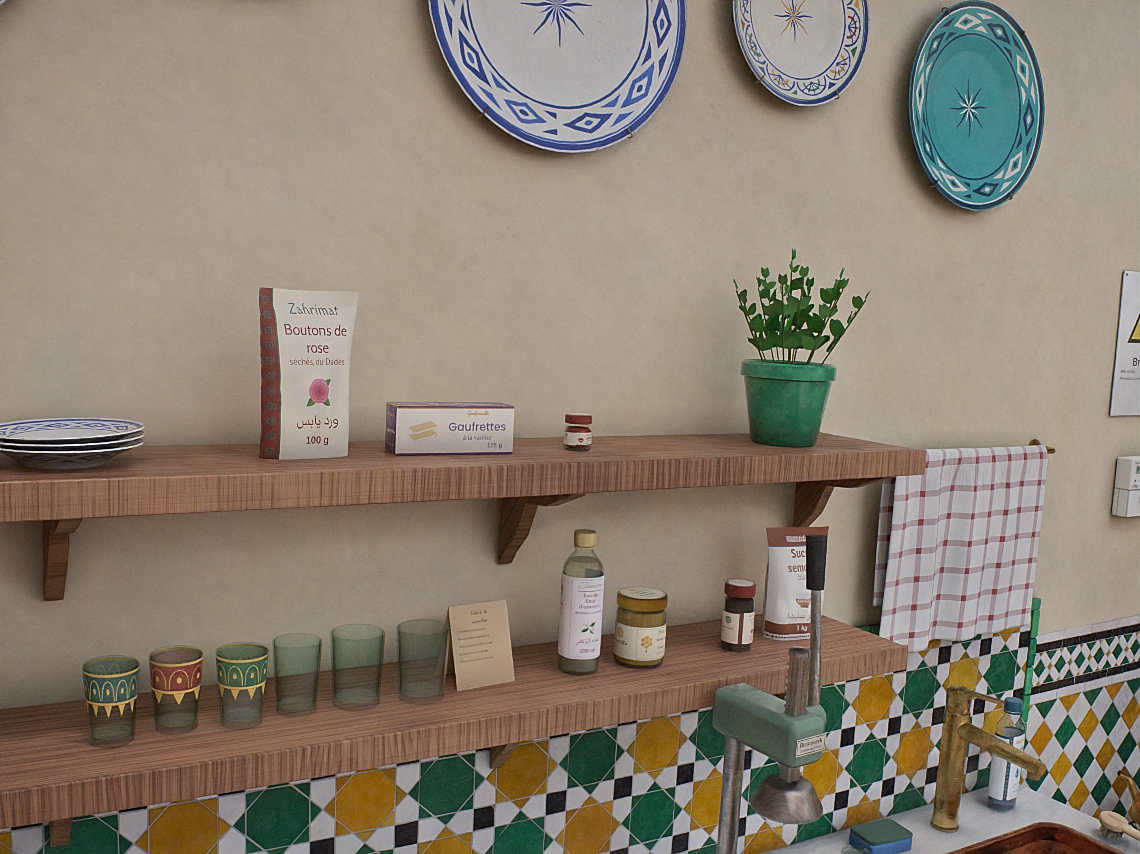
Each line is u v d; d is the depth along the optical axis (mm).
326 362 1225
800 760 1301
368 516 1410
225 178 1267
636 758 1674
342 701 1298
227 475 1080
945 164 1847
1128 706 2394
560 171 1493
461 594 1493
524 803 1578
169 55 1217
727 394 1690
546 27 1445
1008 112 1928
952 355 1944
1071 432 2156
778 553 1630
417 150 1384
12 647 1208
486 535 1502
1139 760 2450
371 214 1363
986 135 1911
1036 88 1935
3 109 1138
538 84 1446
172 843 1319
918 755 2019
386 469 1166
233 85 1258
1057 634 2215
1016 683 2150
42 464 1059
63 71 1163
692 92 1589
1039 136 1951
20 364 1179
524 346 1497
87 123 1183
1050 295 2070
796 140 1700
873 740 1951
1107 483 2244
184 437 1279
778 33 1645
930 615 1900
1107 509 2255
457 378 1451
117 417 1238
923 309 1891
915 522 1857
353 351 1373
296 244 1320
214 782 1109
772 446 1558
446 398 1447
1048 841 1983
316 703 1287
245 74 1263
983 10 1841
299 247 1322
